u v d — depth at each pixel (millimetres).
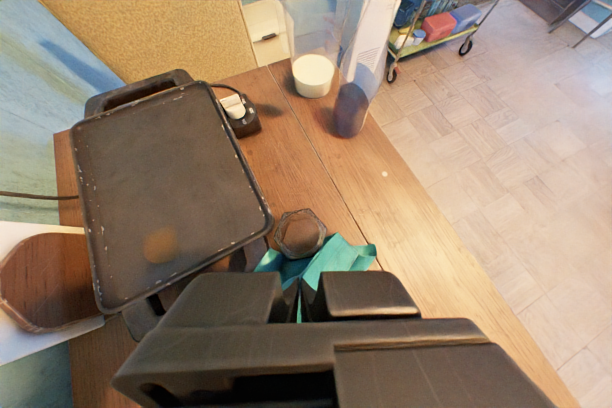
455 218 1047
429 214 270
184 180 226
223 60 421
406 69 1409
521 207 1079
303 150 298
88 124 244
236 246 195
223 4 346
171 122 252
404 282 240
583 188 1129
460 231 1024
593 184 1139
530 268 972
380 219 266
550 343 867
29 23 357
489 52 1495
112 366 205
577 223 1057
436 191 1096
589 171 1168
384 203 273
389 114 1268
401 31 1242
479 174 1140
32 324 154
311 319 56
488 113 1295
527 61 1473
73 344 210
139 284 189
